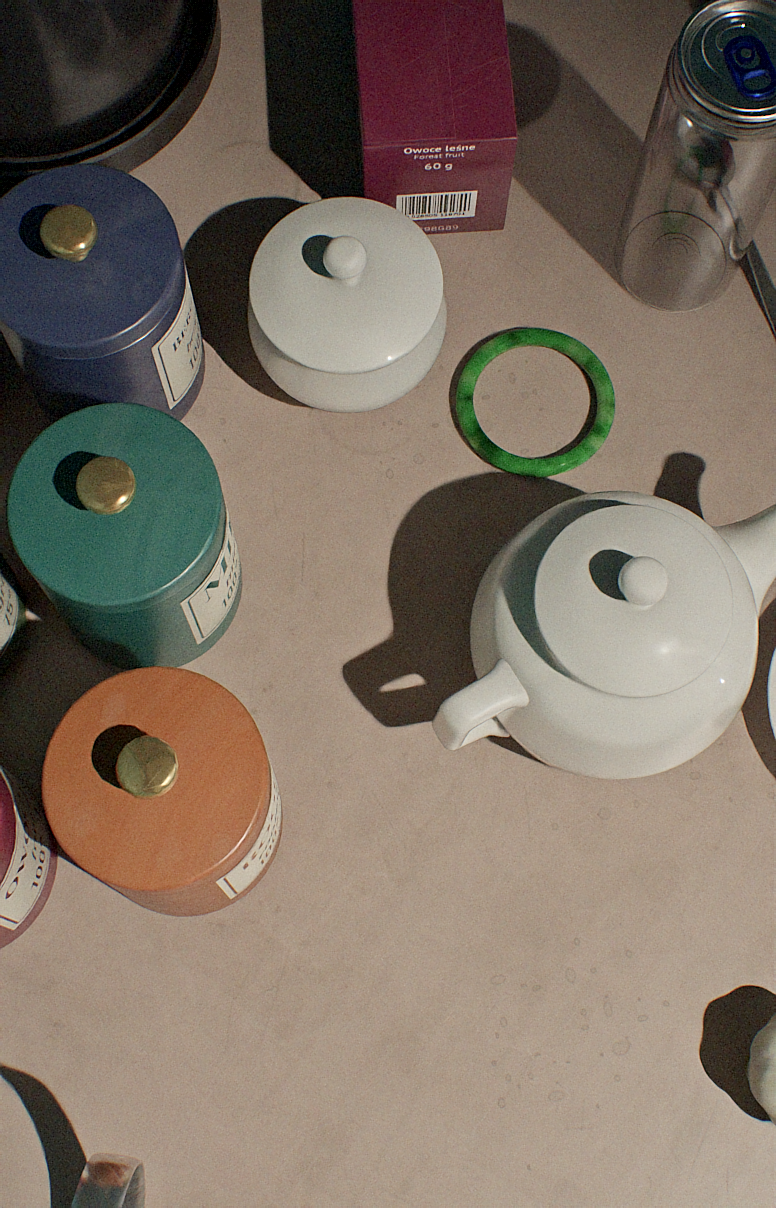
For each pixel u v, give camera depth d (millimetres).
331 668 691
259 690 688
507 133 678
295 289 663
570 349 726
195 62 754
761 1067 611
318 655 692
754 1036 647
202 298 742
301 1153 633
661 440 722
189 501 597
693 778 677
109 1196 524
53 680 689
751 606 618
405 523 710
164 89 757
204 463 602
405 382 685
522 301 742
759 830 671
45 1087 640
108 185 636
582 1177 631
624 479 716
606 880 665
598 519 605
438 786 676
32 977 653
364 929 659
